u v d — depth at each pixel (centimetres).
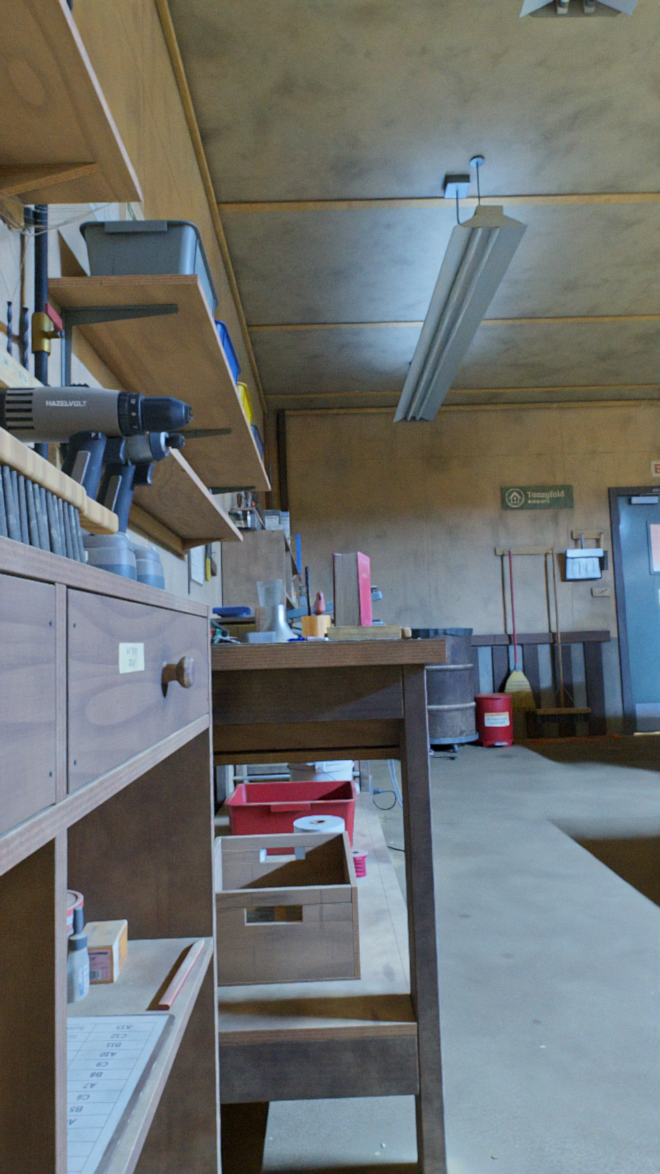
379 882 168.6
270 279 382.8
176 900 94.7
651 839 284.6
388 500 591.6
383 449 595.3
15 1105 40.4
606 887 232.4
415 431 597.0
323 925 120.7
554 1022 152.3
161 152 213.5
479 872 251.6
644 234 351.7
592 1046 142.9
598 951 185.6
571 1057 139.4
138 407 80.1
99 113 87.2
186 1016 75.8
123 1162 53.3
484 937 196.7
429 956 106.9
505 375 534.8
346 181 303.6
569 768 442.5
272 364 498.7
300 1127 121.9
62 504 50.9
